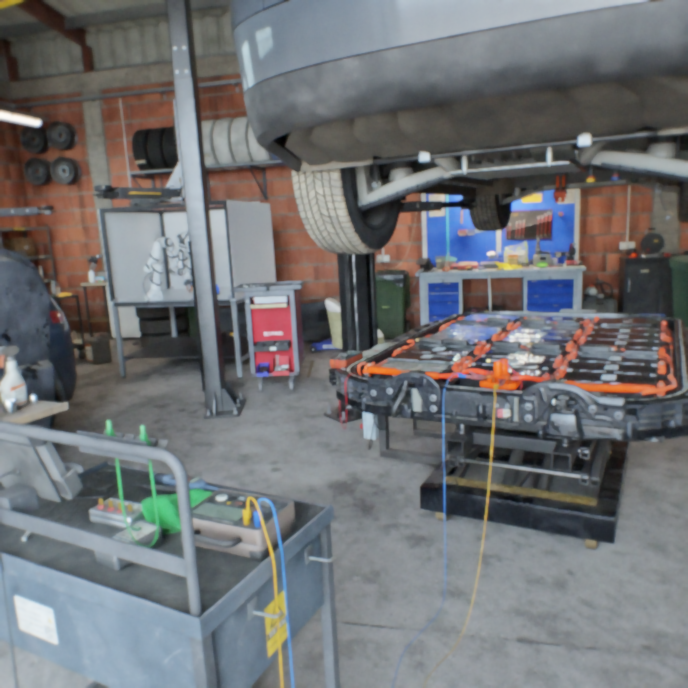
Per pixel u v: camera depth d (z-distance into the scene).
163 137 8.385
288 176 8.764
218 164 8.449
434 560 2.795
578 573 2.636
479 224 5.460
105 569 1.281
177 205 6.189
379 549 2.914
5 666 2.241
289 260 9.013
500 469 3.769
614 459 3.309
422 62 1.811
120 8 8.444
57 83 9.252
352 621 2.394
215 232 7.521
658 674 2.040
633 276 7.684
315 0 1.888
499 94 1.823
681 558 2.709
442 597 2.517
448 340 3.224
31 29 8.746
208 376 5.163
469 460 3.197
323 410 5.171
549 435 2.193
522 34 1.667
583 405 2.137
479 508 2.964
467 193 4.943
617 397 2.087
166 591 1.190
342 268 4.689
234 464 4.073
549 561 2.739
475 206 5.048
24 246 9.431
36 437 1.208
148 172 8.627
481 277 7.739
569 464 2.627
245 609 1.238
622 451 3.413
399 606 2.473
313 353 7.536
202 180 4.875
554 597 2.479
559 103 1.873
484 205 5.274
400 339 3.614
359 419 4.881
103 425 5.070
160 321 8.157
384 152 2.386
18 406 2.535
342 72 1.932
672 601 2.416
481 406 2.312
